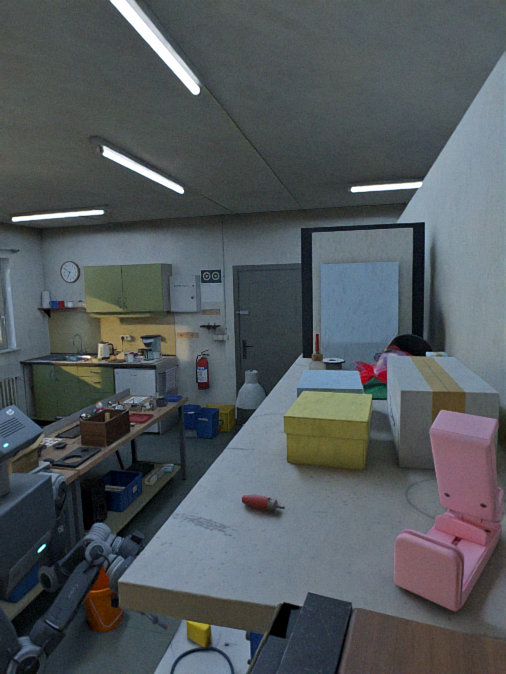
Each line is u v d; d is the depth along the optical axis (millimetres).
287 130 2425
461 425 280
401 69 1739
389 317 868
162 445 4931
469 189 670
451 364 537
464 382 441
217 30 1441
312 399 498
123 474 3532
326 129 2423
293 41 1520
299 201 4561
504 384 509
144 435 5279
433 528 302
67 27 1392
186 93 1919
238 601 251
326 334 902
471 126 653
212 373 5611
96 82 1784
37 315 5942
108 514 3176
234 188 3867
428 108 2145
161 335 5715
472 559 266
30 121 2173
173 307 5474
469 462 275
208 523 335
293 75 1776
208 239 5418
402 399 419
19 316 5621
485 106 579
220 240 5382
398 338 805
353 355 894
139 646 2144
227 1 1290
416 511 344
